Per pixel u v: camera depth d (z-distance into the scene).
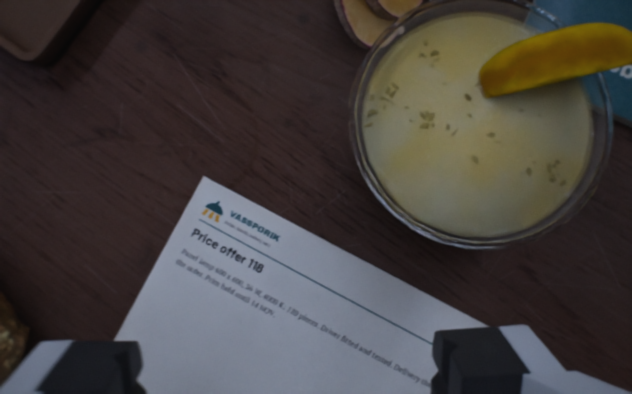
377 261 0.327
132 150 0.343
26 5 0.354
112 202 0.340
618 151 0.327
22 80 0.352
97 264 0.336
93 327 0.331
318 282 0.327
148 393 0.324
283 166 0.337
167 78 0.347
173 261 0.333
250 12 0.349
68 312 0.333
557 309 0.319
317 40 0.345
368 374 0.320
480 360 0.081
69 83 0.350
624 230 0.322
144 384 0.325
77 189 0.342
